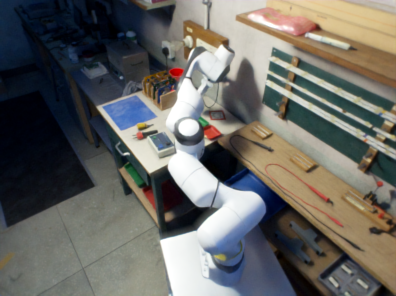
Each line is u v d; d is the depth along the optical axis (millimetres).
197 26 1500
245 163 1231
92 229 1945
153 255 1810
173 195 1790
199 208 2079
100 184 2240
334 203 1071
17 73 3519
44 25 2692
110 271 1732
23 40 3361
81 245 1857
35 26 2687
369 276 1212
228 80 1518
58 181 2258
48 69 3100
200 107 1100
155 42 2029
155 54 2105
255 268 1115
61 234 1915
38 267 1748
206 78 1333
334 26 846
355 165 1083
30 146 2561
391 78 658
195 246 1183
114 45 1923
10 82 3402
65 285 1670
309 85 1104
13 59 3409
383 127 920
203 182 904
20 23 3252
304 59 1082
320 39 805
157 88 1585
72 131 2725
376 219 1002
